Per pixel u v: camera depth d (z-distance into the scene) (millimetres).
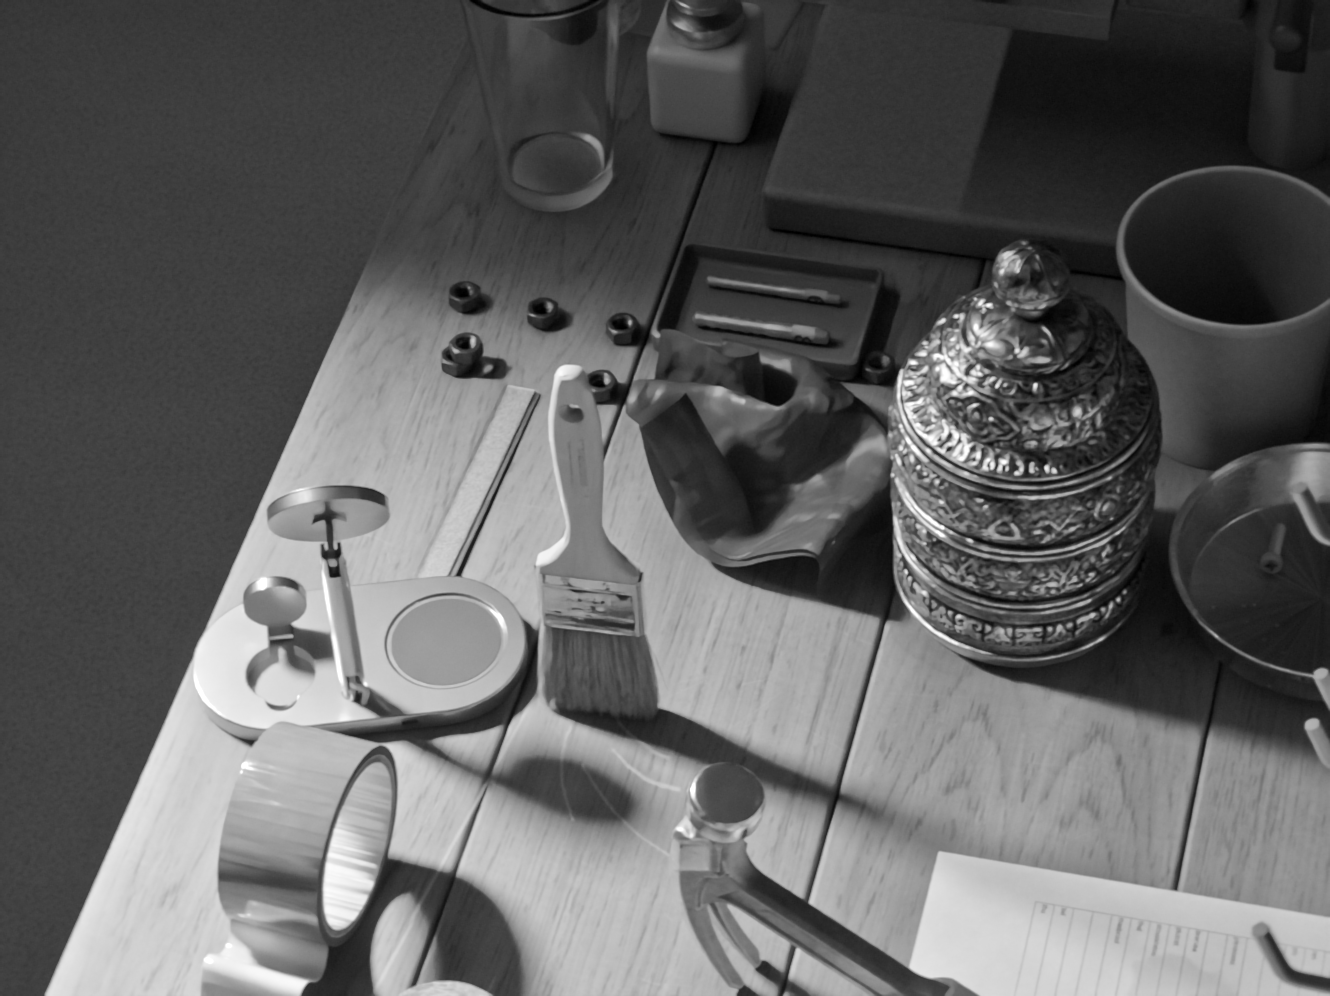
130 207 3368
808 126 2008
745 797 1572
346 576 1702
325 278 3294
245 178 3389
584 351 1939
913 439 1706
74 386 3214
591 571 1694
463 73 2095
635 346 1940
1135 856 1701
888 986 1587
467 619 1798
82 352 3242
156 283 3298
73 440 3169
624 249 1991
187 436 3167
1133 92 2016
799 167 1985
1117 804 1722
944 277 1967
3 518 3110
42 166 3411
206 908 1701
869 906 1687
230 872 1634
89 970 1680
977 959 1665
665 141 2049
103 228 3350
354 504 1684
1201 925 1673
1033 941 1670
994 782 1733
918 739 1753
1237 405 1823
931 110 2013
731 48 2005
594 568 1692
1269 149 1965
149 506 3113
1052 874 1695
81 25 3547
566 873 1707
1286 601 1787
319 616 1801
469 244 1998
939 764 1742
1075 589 1736
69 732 2948
